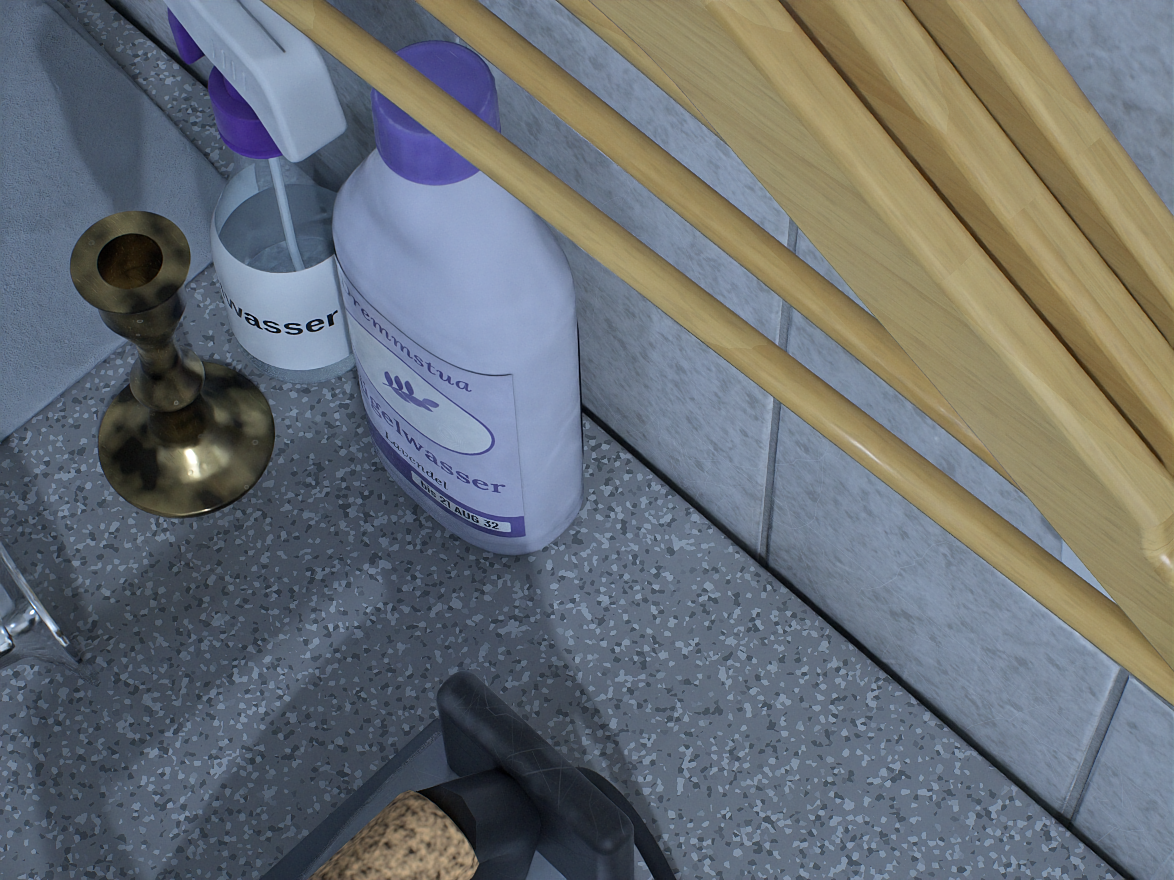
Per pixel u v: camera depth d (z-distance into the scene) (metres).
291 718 0.965
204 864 0.939
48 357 1.036
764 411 0.910
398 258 0.852
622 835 0.809
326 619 0.984
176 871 0.938
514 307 0.849
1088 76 0.632
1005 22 0.470
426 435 0.934
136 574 0.995
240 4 0.866
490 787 0.809
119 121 1.090
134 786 0.954
